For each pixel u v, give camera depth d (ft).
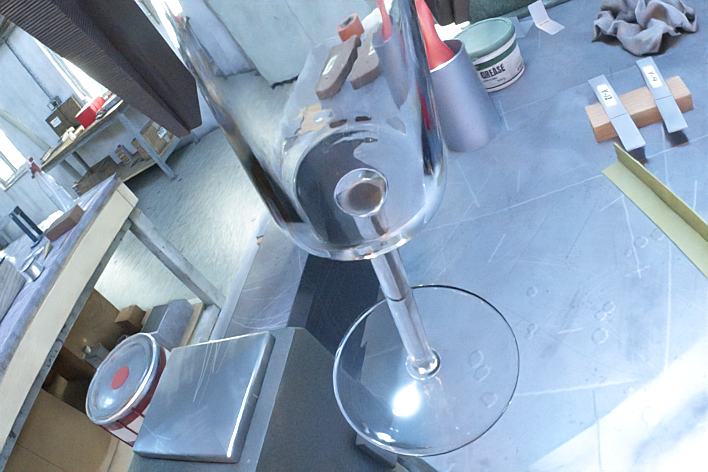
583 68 2.114
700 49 1.745
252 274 1.318
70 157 16.654
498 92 2.350
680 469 0.851
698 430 0.886
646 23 1.973
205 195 11.403
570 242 1.502
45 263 4.747
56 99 14.751
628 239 1.378
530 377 1.258
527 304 1.434
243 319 1.195
